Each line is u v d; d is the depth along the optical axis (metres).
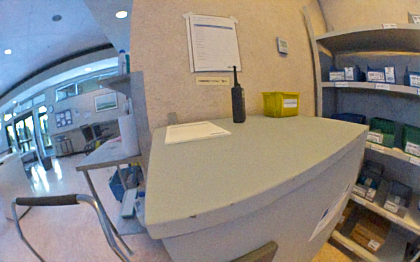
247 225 0.125
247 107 0.656
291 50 0.685
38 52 1.329
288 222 0.159
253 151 0.203
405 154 0.238
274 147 0.209
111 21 1.469
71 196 0.257
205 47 0.525
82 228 0.990
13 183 0.620
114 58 3.096
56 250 0.546
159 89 0.509
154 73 0.488
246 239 0.132
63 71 2.454
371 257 0.283
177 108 0.549
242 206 0.109
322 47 0.800
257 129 0.340
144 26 0.422
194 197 0.113
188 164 0.180
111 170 2.564
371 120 0.547
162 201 0.109
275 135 0.274
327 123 0.351
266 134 0.288
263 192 0.114
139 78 0.470
